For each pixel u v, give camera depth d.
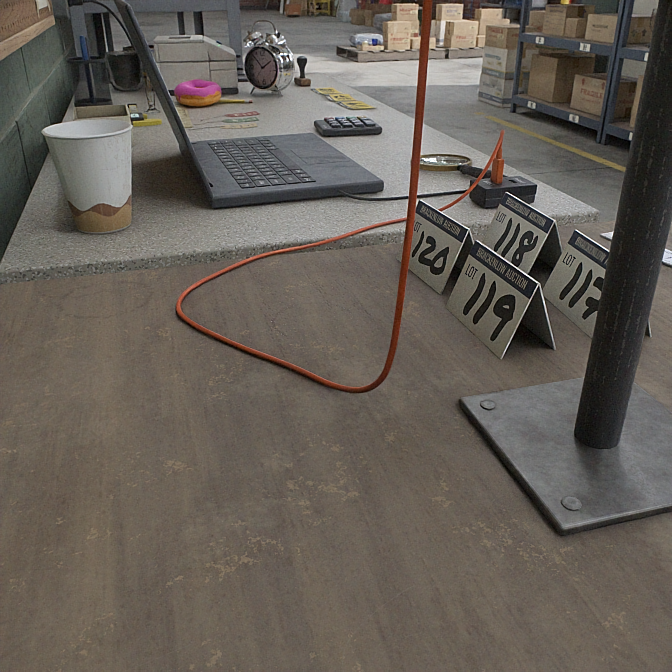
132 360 0.483
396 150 1.100
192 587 0.304
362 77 7.455
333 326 0.529
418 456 0.385
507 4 10.791
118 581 0.307
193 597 0.299
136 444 0.397
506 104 5.704
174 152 1.095
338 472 0.373
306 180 0.874
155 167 1.010
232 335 0.516
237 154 1.003
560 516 0.334
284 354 0.490
